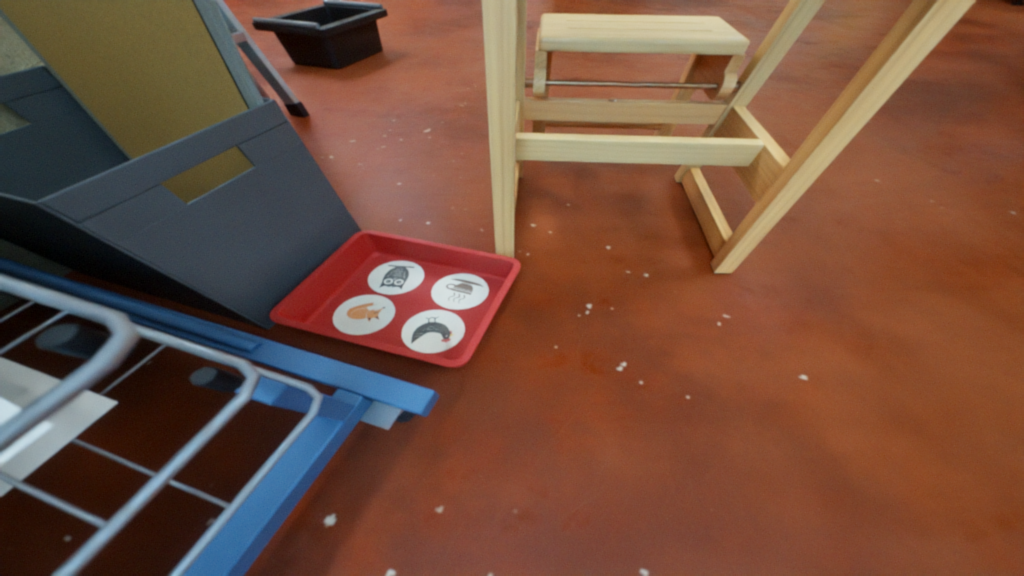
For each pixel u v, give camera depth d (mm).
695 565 342
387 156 859
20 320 530
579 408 444
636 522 365
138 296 562
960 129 972
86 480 388
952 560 345
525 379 470
